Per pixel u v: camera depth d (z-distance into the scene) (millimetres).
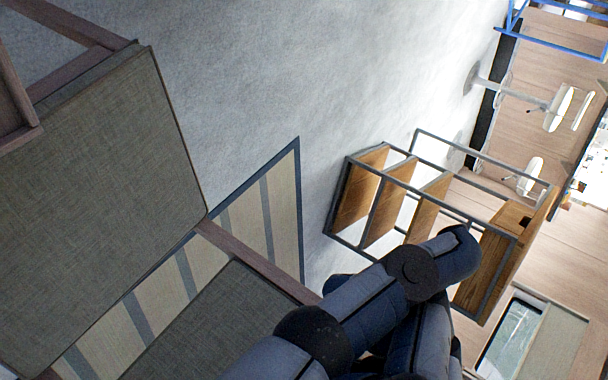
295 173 2329
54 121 675
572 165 4539
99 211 809
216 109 1685
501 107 4661
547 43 3853
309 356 102
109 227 843
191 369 883
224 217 1997
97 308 903
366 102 2653
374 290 115
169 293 1910
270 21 1720
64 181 727
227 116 1749
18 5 891
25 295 756
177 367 885
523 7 4027
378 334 113
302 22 1875
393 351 119
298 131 2197
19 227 701
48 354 851
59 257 783
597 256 4499
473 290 2503
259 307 953
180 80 1495
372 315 112
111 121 750
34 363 833
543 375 3707
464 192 5078
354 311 112
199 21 1457
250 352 105
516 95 3969
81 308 869
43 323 809
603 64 3907
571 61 4042
